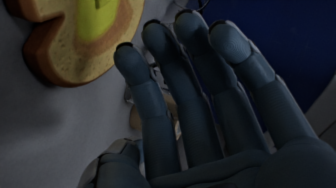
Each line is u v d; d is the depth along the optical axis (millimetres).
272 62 331
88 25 156
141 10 214
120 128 289
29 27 135
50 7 126
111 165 93
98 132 244
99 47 176
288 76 334
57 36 137
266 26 330
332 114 354
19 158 159
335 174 57
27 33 135
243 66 122
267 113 117
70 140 205
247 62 121
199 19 120
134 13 205
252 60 120
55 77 146
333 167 60
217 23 112
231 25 111
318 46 313
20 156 160
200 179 102
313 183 55
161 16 292
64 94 179
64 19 137
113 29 184
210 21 344
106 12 168
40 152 176
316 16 333
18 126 150
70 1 137
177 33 123
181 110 148
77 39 152
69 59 152
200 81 423
